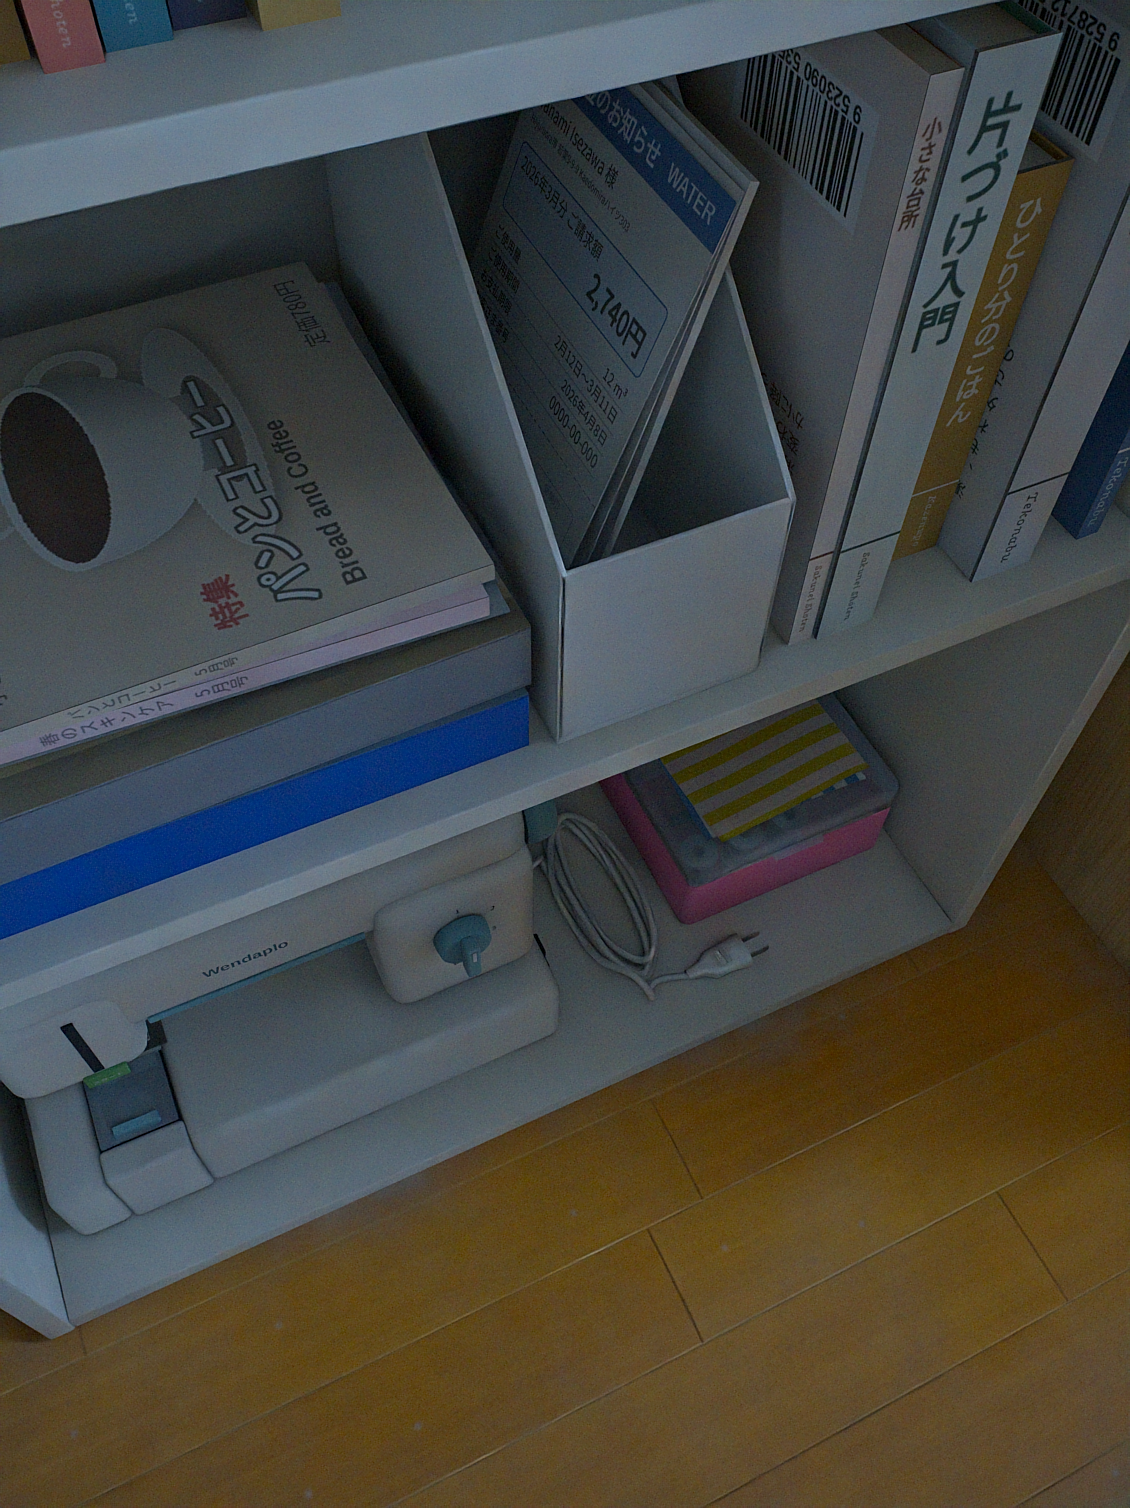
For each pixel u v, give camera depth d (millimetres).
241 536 468
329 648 450
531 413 544
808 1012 897
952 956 924
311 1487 723
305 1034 787
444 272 455
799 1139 844
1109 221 449
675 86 454
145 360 527
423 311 497
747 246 487
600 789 987
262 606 448
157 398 513
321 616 446
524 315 541
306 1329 772
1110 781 860
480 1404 749
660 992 887
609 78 296
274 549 464
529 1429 741
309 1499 719
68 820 444
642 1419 745
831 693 938
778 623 573
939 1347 770
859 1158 837
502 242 549
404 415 536
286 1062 776
